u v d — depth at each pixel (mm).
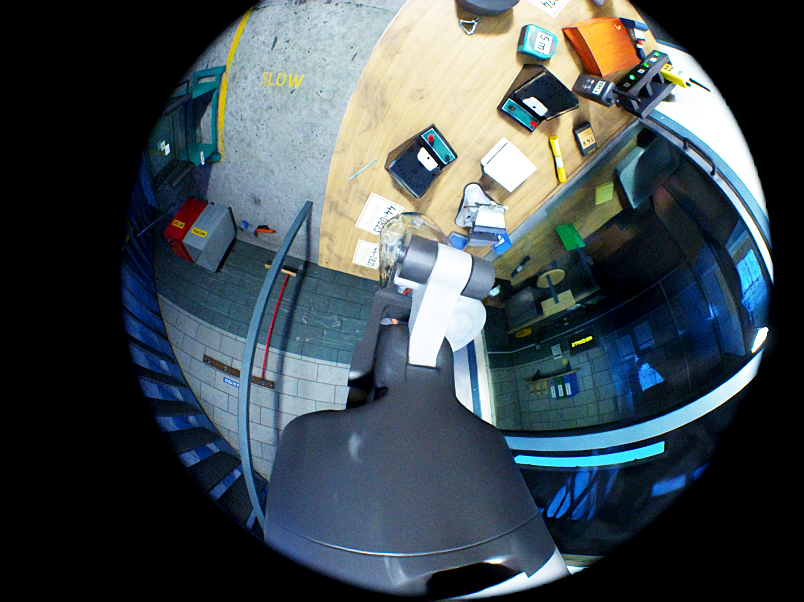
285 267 1794
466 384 630
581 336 2103
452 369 50
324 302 1974
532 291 2486
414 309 55
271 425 946
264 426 889
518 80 245
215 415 546
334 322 1932
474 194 499
